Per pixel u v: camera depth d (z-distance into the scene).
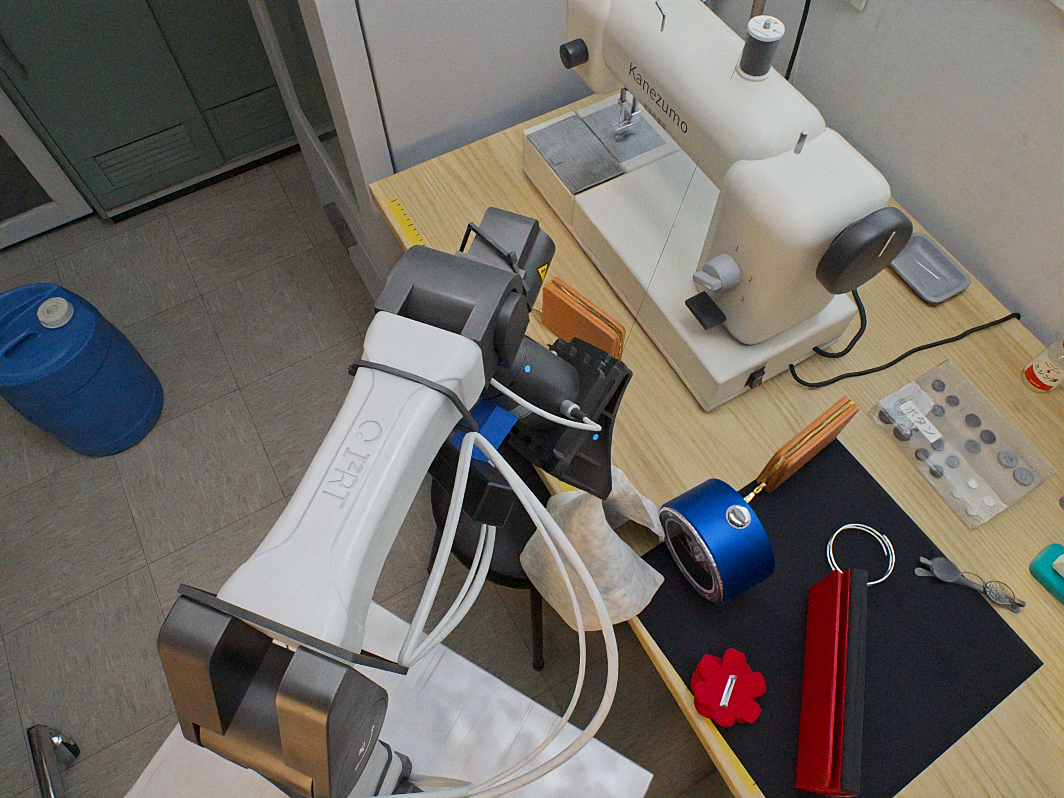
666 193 0.907
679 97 0.710
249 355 1.799
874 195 0.648
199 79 1.778
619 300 0.931
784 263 0.662
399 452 0.381
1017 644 0.728
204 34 1.699
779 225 0.640
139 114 1.757
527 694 1.429
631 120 0.937
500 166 1.041
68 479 1.652
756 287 0.708
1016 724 0.694
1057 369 0.817
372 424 0.385
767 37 0.647
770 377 0.859
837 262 0.626
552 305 0.858
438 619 1.498
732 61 0.702
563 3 1.026
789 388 0.869
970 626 0.738
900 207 0.997
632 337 0.905
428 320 0.429
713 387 0.800
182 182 1.959
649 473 0.821
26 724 1.411
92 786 1.360
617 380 0.555
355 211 1.399
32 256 1.956
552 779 0.718
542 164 0.951
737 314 0.759
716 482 0.716
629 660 1.456
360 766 0.403
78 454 1.681
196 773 0.724
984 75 0.846
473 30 0.989
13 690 1.441
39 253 1.960
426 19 0.941
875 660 0.724
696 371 0.819
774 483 0.781
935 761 0.681
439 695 0.756
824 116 1.101
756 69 0.678
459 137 1.130
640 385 0.874
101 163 1.813
